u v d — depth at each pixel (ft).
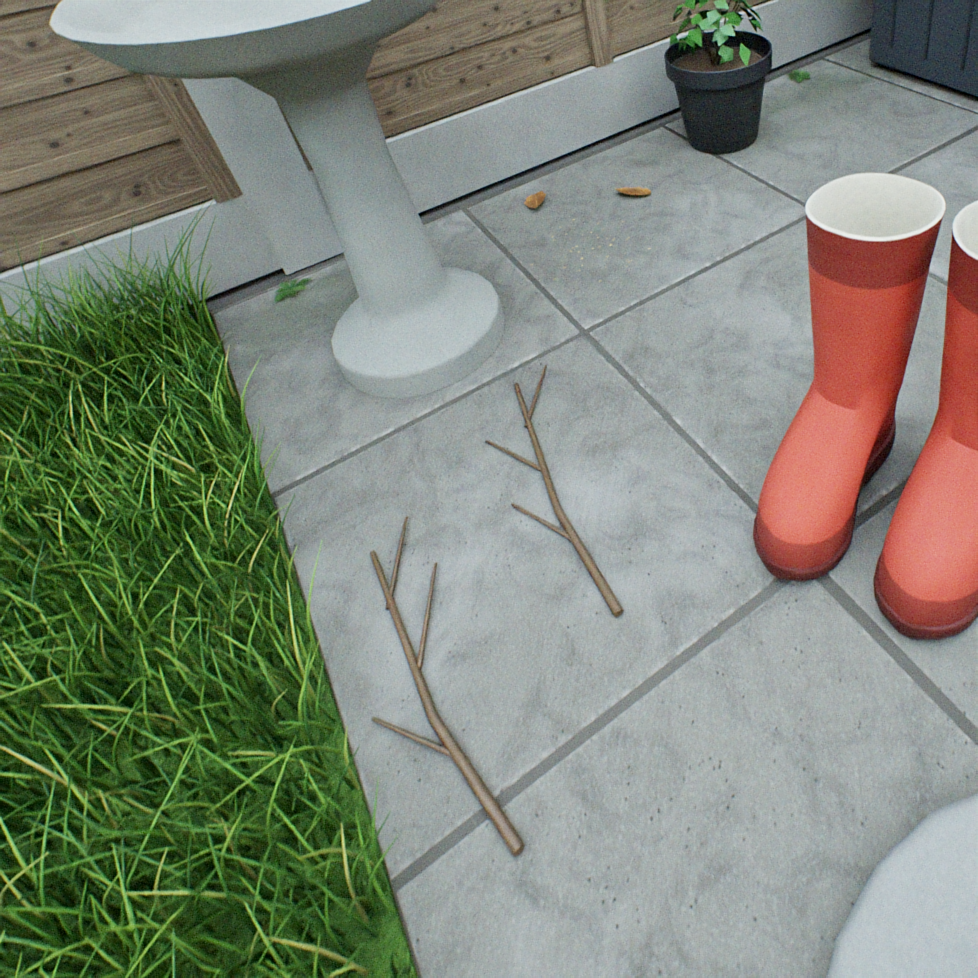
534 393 3.292
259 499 2.698
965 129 4.679
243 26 2.112
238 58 2.196
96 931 1.944
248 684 2.393
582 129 4.997
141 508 2.722
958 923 1.659
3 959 1.933
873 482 2.746
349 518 2.887
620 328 3.567
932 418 2.945
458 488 2.936
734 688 2.252
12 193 3.500
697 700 2.238
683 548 2.622
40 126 3.440
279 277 4.290
